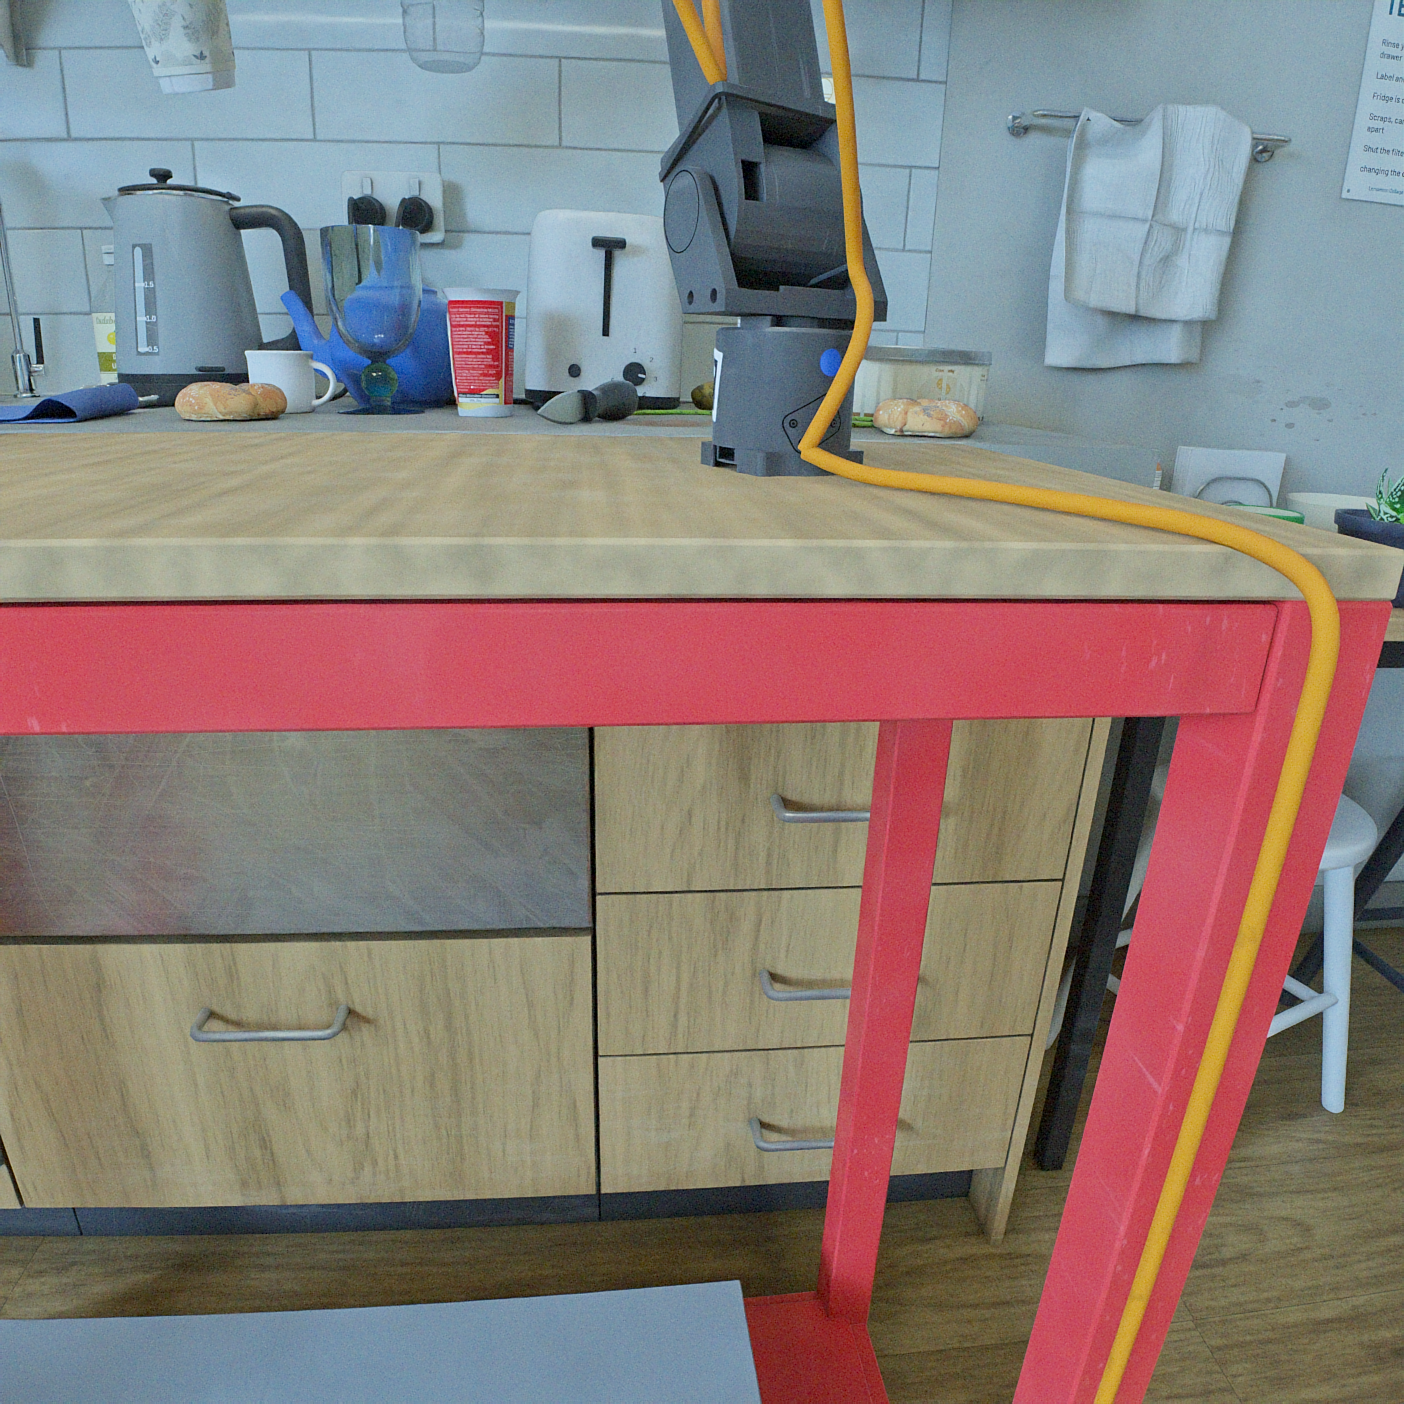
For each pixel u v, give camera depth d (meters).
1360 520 0.932
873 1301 0.982
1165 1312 0.376
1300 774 0.240
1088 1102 1.269
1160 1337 0.382
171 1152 0.896
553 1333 0.691
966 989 0.918
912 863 0.656
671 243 0.387
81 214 1.107
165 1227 1.016
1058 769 0.843
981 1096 0.970
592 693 0.254
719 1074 0.924
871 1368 0.779
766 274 0.382
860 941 0.708
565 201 1.160
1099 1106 0.372
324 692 0.244
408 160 1.126
